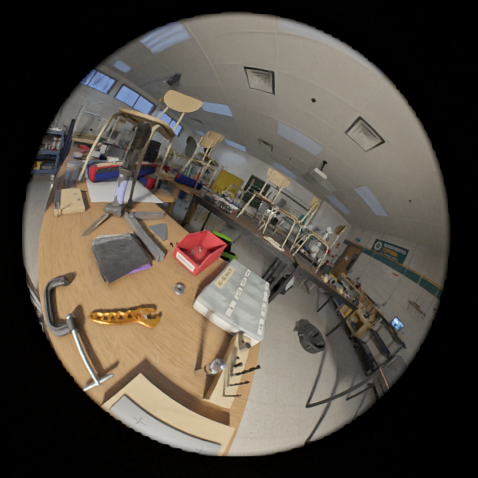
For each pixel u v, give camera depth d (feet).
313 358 2.874
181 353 0.487
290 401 1.205
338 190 9.180
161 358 0.393
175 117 11.730
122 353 0.271
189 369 0.418
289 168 12.985
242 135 11.297
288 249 5.814
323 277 4.402
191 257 1.391
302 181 13.972
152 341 0.449
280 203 9.004
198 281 1.142
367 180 4.808
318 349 2.859
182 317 0.721
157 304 0.686
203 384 0.363
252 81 3.512
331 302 9.608
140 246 0.933
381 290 5.042
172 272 1.038
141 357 0.327
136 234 1.071
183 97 1.748
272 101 4.573
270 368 2.258
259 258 9.875
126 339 0.352
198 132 16.034
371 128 2.102
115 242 0.736
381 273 5.809
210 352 0.584
